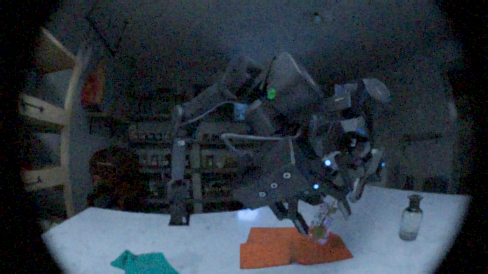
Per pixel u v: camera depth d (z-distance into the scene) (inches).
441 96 41.54
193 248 13.59
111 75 52.67
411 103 61.07
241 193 5.19
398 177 64.66
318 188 7.59
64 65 16.48
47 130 14.87
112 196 52.95
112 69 52.56
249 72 8.91
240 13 49.99
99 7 29.60
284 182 4.66
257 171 5.31
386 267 6.84
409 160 62.06
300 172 4.43
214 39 65.57
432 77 45.43
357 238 12.73
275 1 43.66
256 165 5.58
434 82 44.73
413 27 36.57
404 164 65.13
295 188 4.71
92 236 10.14
